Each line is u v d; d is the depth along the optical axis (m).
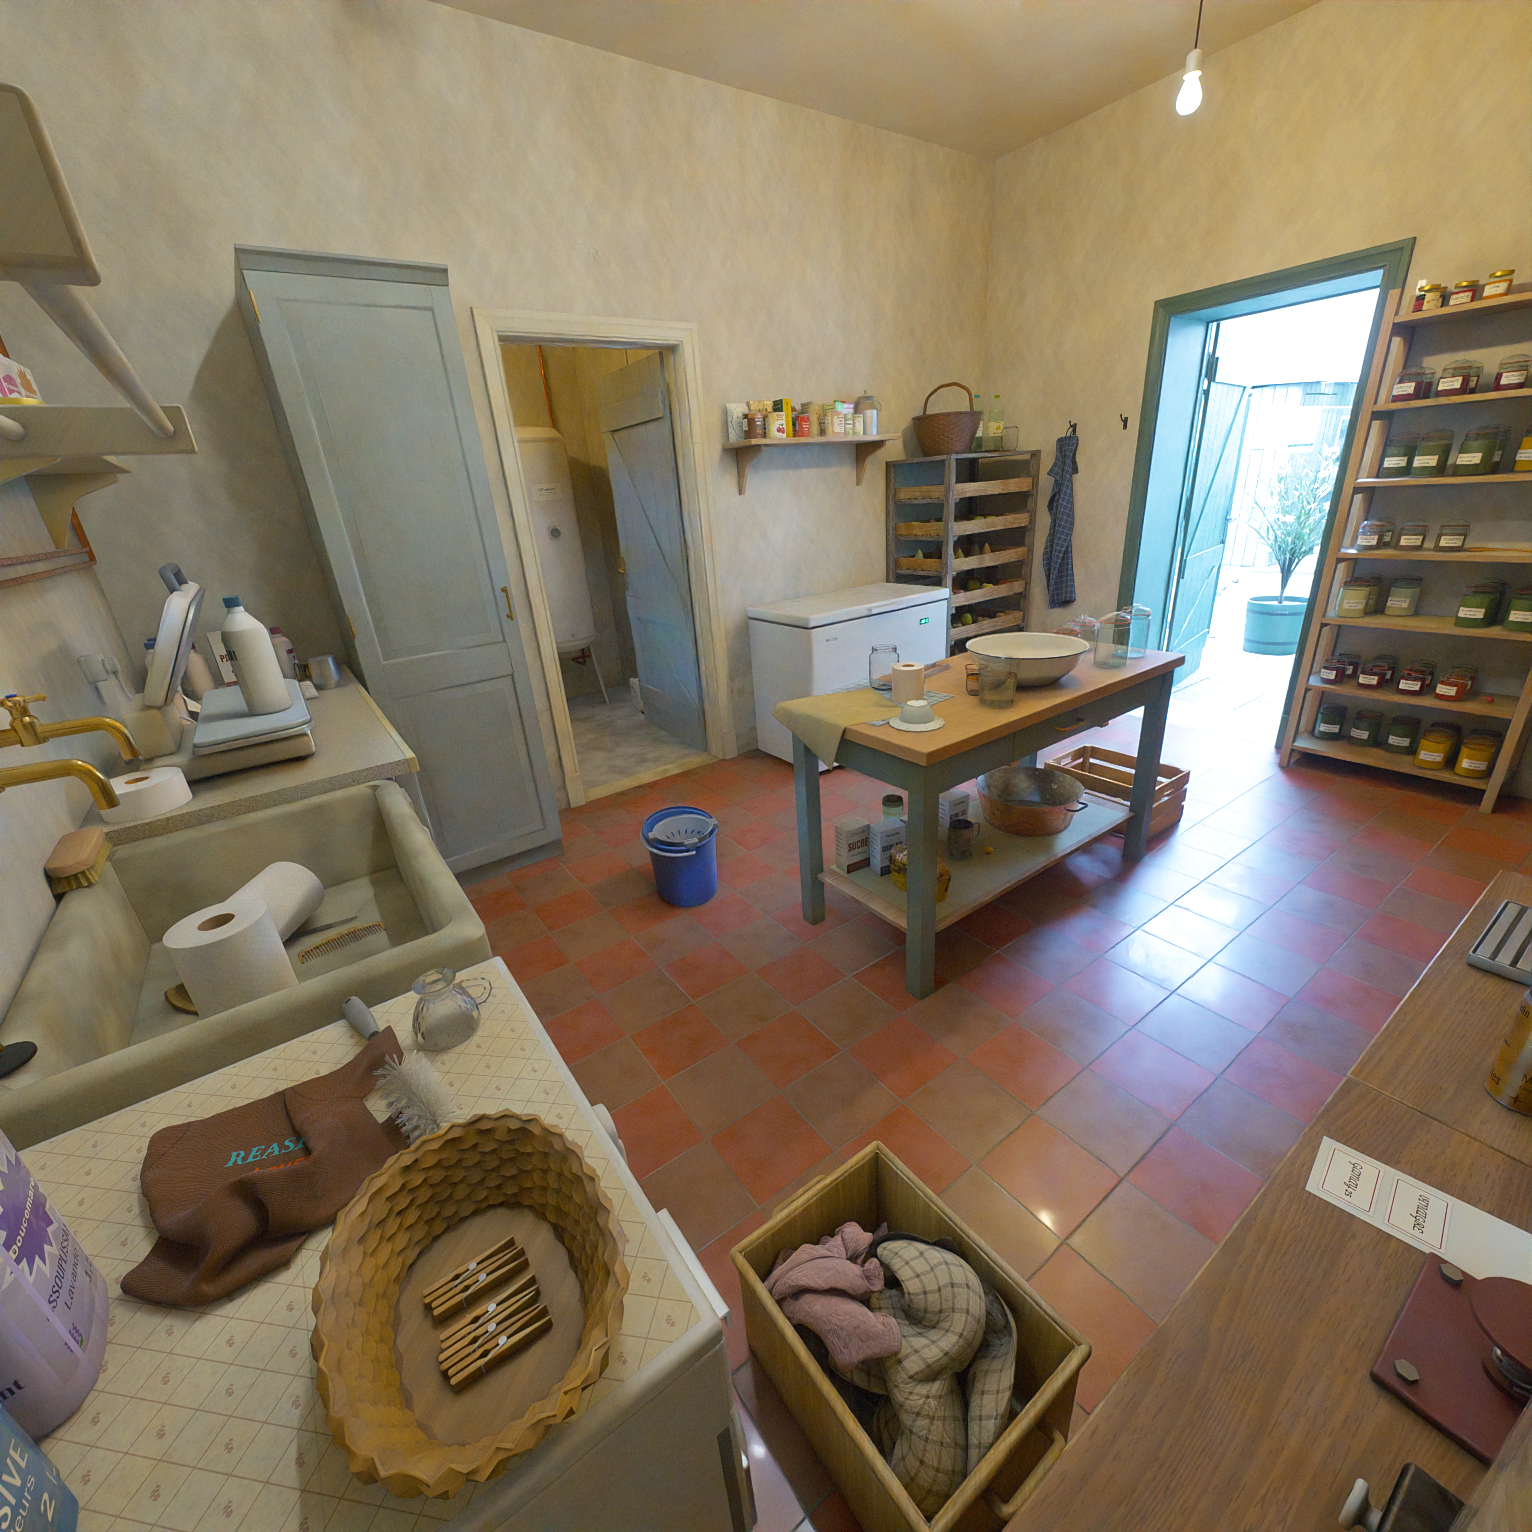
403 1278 0.563
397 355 2.197
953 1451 0.982
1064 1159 1.546
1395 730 3.099
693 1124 1.701
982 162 3.898
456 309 2.664
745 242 3.243
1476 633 2.692
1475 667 2.920
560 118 2.688
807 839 2.295
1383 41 2.644
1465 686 2.807
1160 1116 1.629
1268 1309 0.708
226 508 2.436
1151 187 3.370
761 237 3.281
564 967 2.311
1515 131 2.455
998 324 4.186
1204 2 2.697
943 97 3.236
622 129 2.821
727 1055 1.901
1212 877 2.530
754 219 3.238
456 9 2.423
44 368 2.104
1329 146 2.840
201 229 2.214
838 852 2.361
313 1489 0.452
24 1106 0.747
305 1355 0.524
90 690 1.785
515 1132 0.623
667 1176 1.576
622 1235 0.521
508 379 4.629
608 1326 0.462
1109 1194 1.465
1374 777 3.185
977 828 2.583
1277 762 3.412
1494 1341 0.602
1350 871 2.502
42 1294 0.484
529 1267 0.567
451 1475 0.397
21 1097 0.749
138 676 2.399
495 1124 0.624
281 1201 0.605
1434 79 2.570
